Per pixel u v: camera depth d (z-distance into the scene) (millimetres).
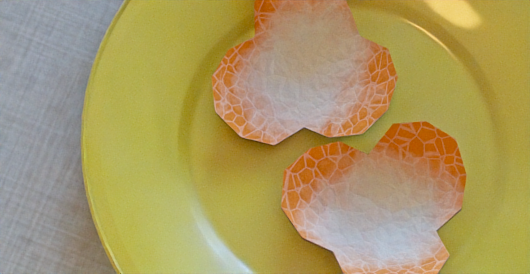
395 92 467
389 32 473
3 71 463
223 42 465
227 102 454
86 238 450
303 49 465
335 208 453
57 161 456
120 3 473
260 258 448
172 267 437
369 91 452
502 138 464
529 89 465
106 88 446
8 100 460
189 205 449
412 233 449
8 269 445
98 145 441
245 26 468
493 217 457
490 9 470
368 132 463
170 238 441
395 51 471
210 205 451
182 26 460
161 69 456
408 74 469
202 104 460
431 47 473
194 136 457
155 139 450
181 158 453
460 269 451
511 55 467
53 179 454
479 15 470
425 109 467
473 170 462
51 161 456
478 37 470
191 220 447
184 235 443
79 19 470
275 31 463
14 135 457
